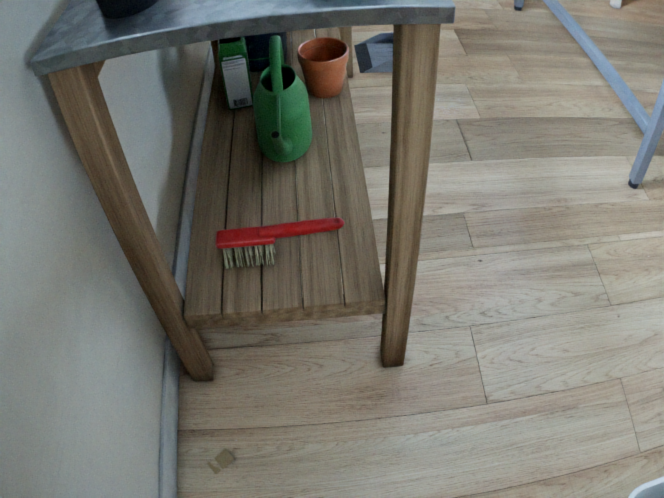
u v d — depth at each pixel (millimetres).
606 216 1393
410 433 1061
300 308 954
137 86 1028
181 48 1417
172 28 520
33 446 512
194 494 987
